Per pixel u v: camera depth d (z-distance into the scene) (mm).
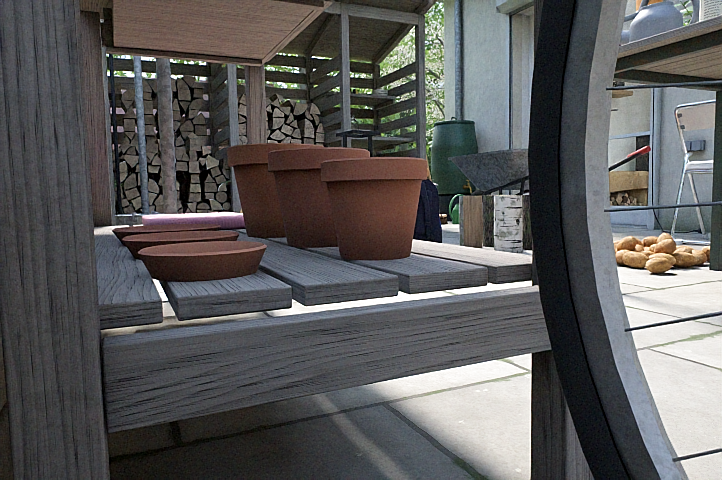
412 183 577
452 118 5875
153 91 4460
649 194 4071
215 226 855
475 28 5959
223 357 371
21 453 311
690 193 3830
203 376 366
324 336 402
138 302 380
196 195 4241
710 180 3696
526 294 485
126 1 1048
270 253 672
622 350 279
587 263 290
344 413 775
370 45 5475
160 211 4127
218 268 462
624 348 279
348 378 413
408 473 605
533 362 538
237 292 410
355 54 5623
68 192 312
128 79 4756
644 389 273
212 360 367
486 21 5780
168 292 458
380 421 745
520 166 3194
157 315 386
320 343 401
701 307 1408
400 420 747
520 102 5512
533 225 316
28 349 309
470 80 6093
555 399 513
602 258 287
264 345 383
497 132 5716
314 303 438
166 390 356
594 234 289
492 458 635
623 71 1714
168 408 357
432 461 631
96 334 324
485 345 469
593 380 318
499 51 5615
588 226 289
